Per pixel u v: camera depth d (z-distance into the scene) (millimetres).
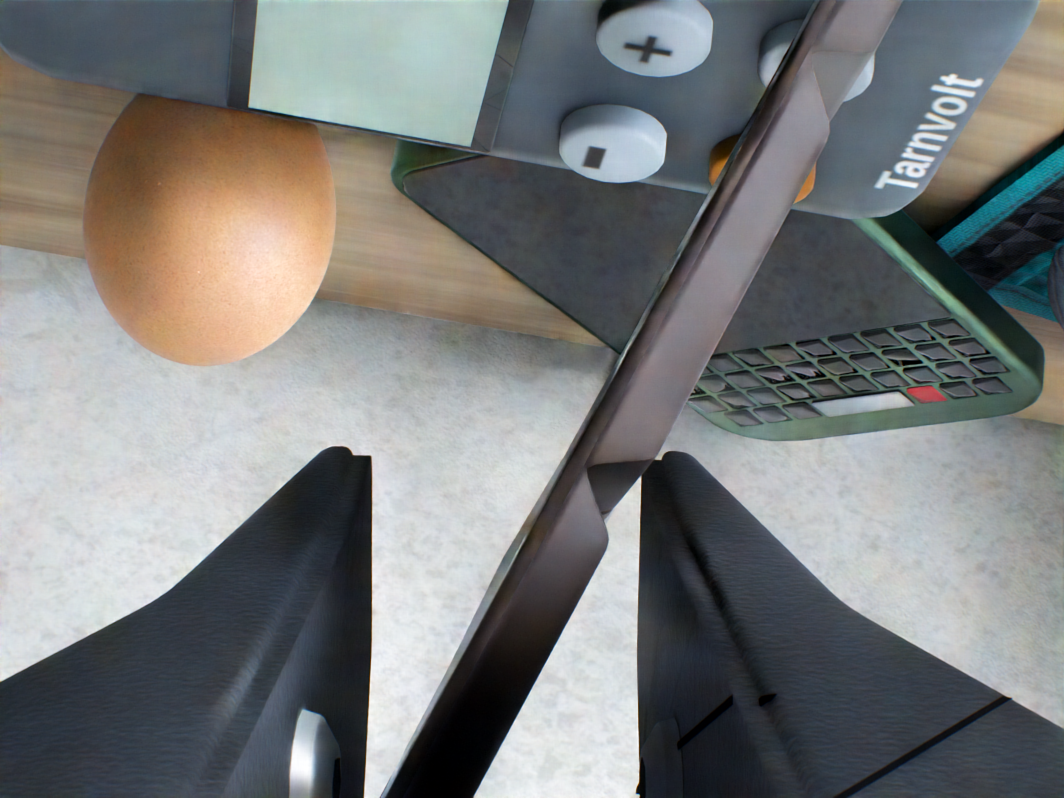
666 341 102
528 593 100
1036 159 412
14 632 472
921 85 322
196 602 97
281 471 496
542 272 445
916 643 504
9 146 448
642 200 412
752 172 103
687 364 103
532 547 99
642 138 335
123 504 487
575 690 487
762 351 463
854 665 90
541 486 505
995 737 83
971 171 420
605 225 423
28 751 80
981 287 440
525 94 335
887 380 465
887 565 511
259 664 91
